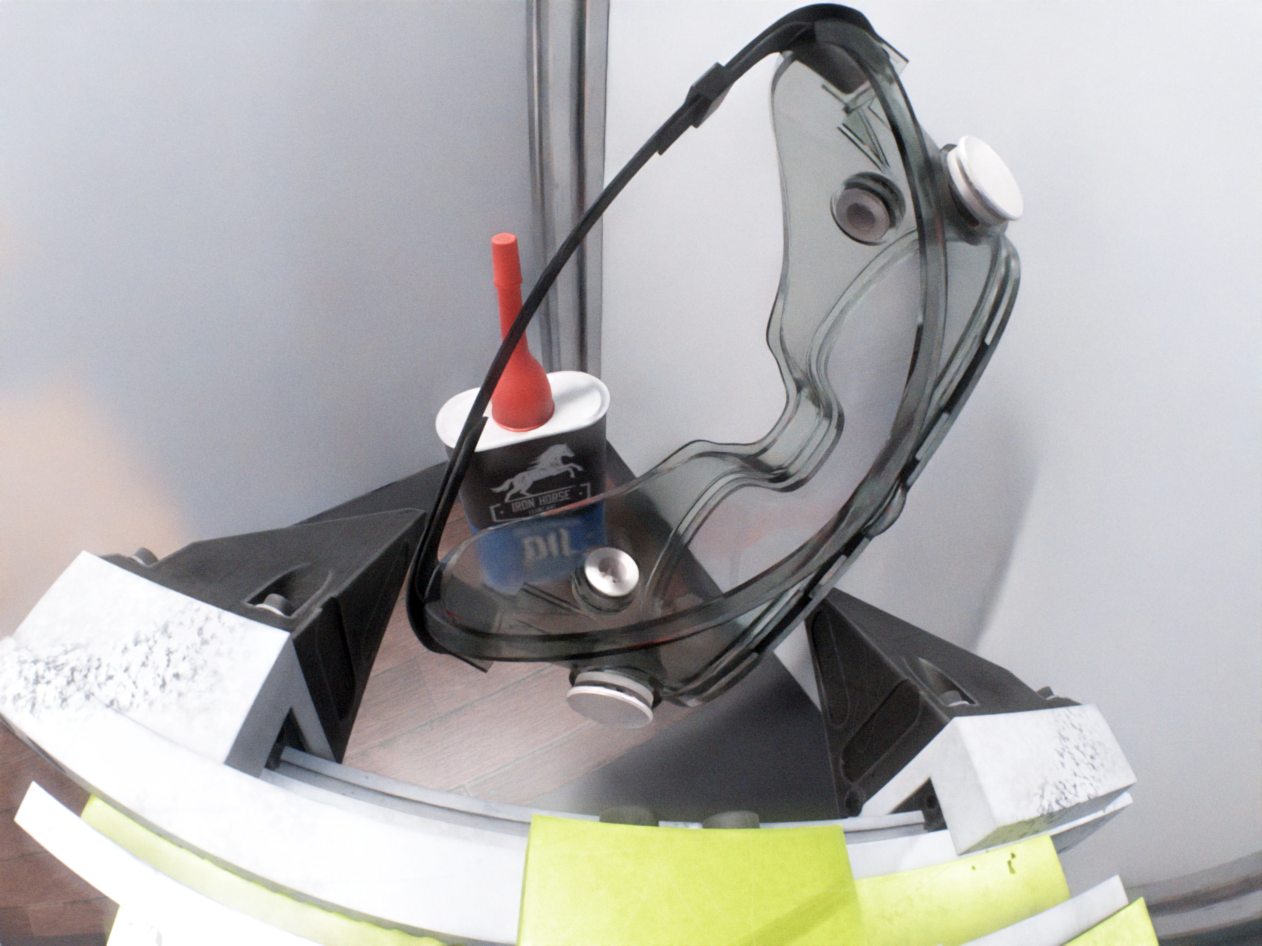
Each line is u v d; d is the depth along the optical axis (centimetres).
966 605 21.3
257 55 19.4
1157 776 12.4
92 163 16.5
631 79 27.2
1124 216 10.1
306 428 38.9
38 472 24.0
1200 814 9.9
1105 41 7.6
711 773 33.0
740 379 30.8
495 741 33.7
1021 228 13.5
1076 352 13.4
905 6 12.5
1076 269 12.3
